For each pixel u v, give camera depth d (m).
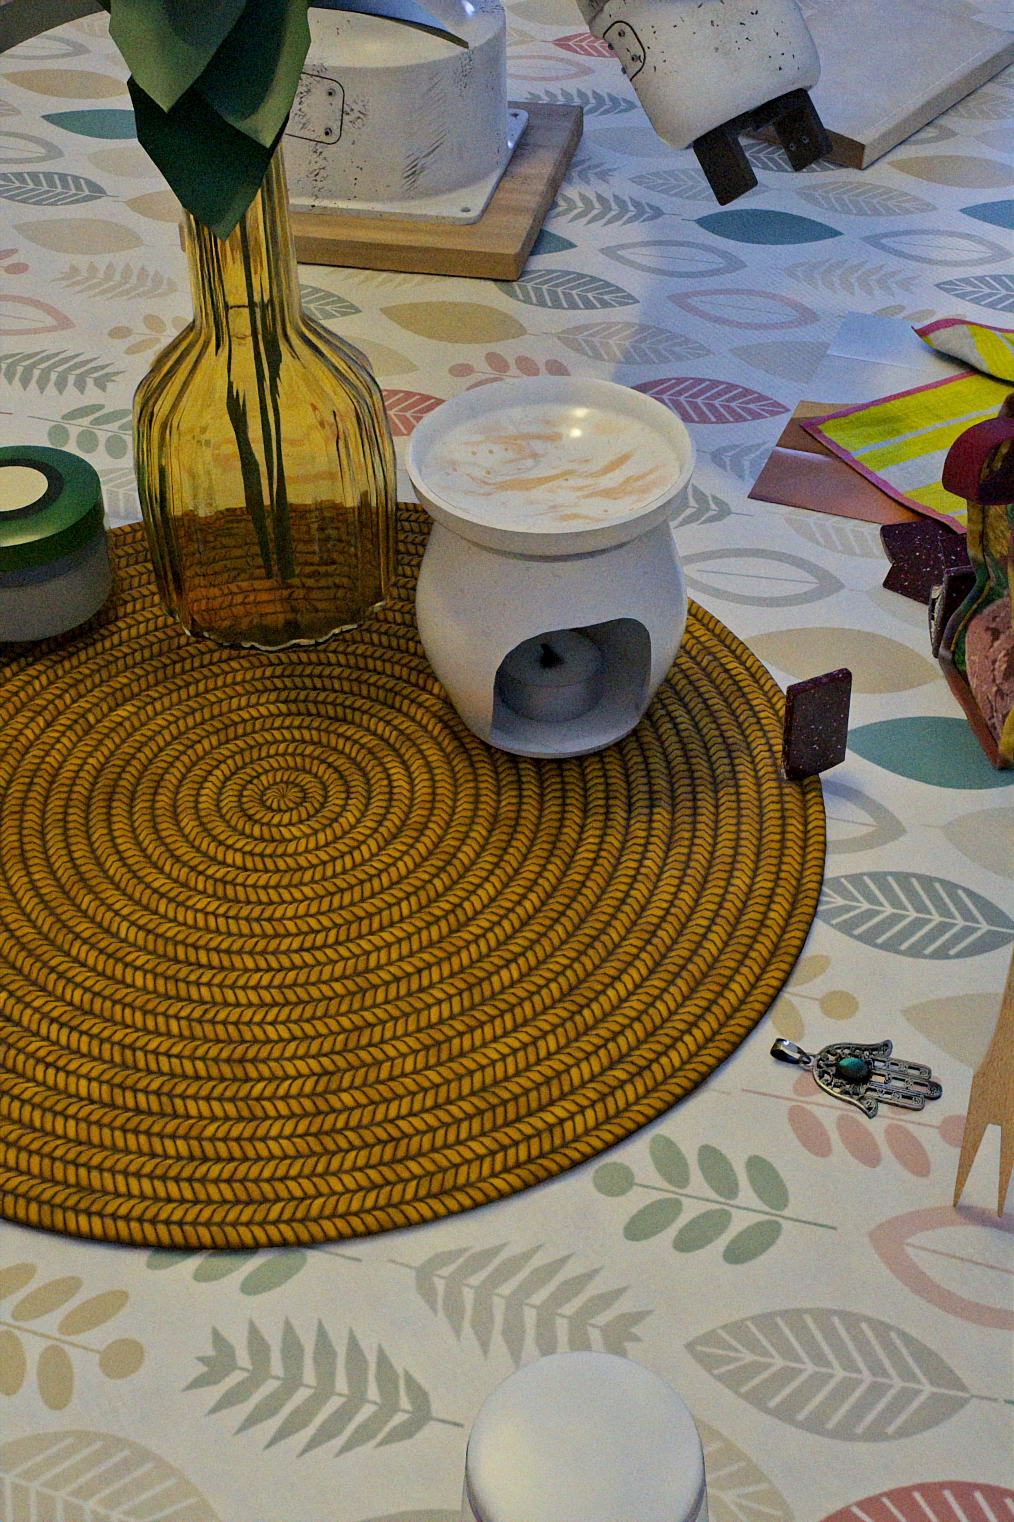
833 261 1.007
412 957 0.650
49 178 1.096
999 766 0.716
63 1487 0.519
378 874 0.679
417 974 0.645
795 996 0.640
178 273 1.012
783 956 0.645
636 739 0.729
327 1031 0.627
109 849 0.690
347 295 0.992
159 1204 0.579
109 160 1.112
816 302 0.976
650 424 0.697
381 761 0.723
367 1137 0.595
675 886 0.672
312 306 0.984
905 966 0.649
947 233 1.027
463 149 1.011
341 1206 0.577
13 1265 0.570
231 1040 0.625
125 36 0.620
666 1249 0.569
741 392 0.915
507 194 1.032
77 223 1.056
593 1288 0.560
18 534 0.736
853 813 0.703
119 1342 0.551
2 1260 0.572
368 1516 0.511
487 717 0.701
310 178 1.012
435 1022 0.629
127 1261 0.570
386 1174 0.585
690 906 0.665
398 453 0.883
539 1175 0.584
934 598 0.766
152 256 1.027
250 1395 0.538
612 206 1.058
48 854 0.690
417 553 0.819
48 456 0.775
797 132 0.769
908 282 0.989
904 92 1.116
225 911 0.667
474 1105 0.603
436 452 0.691
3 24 0.690
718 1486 0.515
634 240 1.029
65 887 0.678
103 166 1.107
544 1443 0.451
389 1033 0.626
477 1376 0.541
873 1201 0.580
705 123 0.735
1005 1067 0.536
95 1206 0.579
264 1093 0.609
